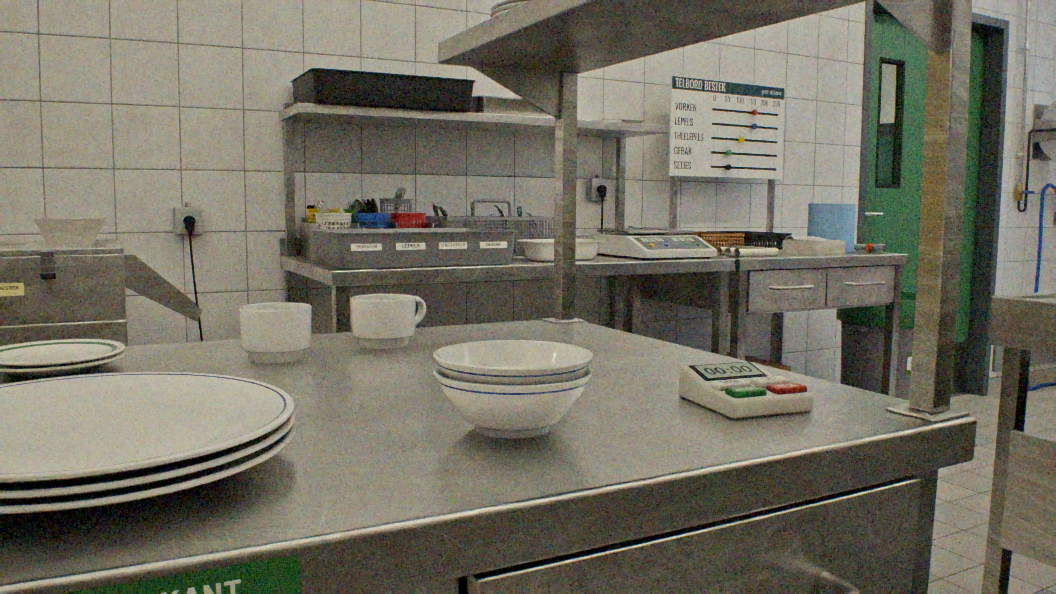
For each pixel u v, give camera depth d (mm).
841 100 3932
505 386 582
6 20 2339
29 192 2418
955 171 666
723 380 718
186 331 2673
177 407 606
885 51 4196
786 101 3768
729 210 3674
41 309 1921
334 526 445
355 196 2886
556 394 596
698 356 965
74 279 1949
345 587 439
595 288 3388
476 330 1153
